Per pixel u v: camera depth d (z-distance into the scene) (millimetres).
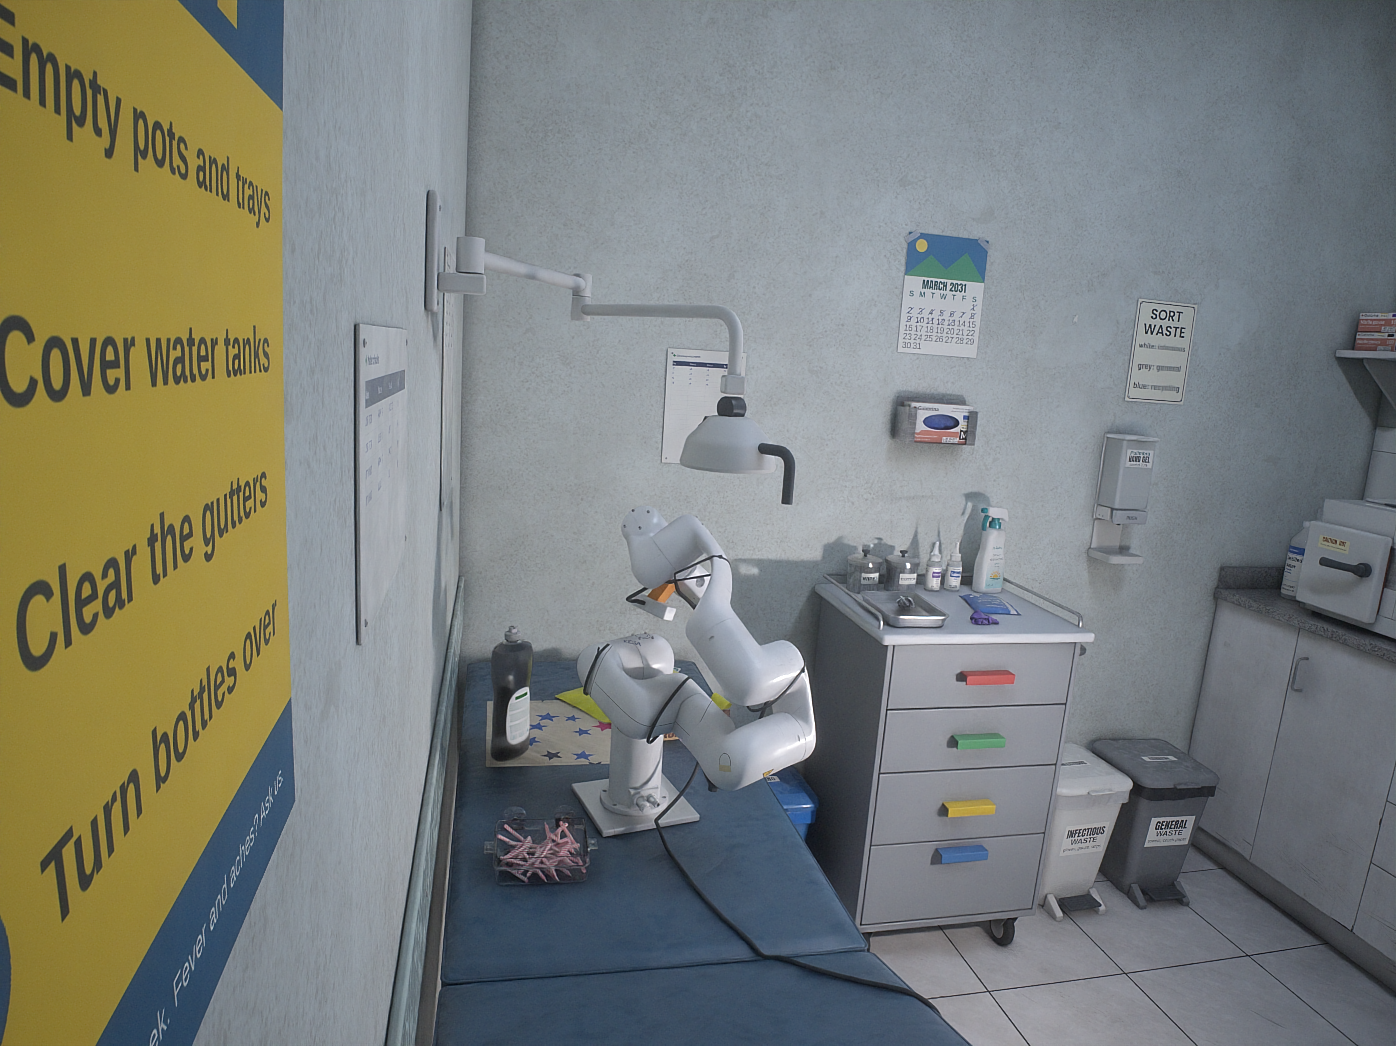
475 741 1866
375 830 703
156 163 219
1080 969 2314
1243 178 2570
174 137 230
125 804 209
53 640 173
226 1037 298
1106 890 2691
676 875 1436
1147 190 2512
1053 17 2354
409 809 1001
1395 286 2762
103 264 191
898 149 2340
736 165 2262
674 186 2241
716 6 2173
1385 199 2690
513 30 2090
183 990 248
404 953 875
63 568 177
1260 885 2705
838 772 2361
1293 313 2698
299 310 400
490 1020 1042
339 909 533
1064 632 2169
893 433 2497
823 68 2257
